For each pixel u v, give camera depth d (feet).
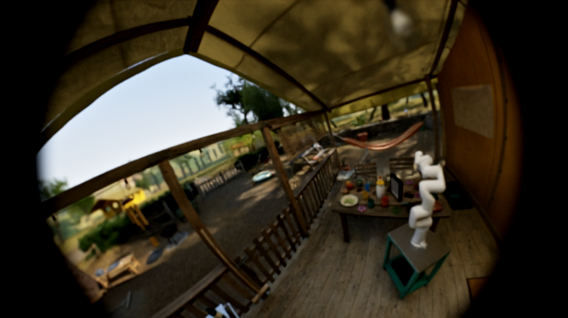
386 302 1.977
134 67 2.453
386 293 2.249
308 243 5.929
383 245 4.030
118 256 6.170
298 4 2.825
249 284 3.199
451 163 4.765
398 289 2.020
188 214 2.625
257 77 6.682
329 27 3.637
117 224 9.216
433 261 1.332
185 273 5.153
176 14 2.153
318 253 5.121
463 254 1.472
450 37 2.153
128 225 10.364
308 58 5.421
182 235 9.634
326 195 8.851
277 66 5.963
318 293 3.276
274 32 3.988
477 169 2.412
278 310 2.952
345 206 4.708
